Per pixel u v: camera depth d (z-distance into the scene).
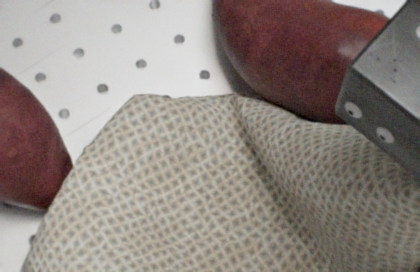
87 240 0.606
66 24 0.686
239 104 0.637
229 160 0.640
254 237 0.626
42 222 0.618
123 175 0.628
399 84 0.339
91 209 0.614
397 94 0.338
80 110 0.670
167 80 0.674
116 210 0.618
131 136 0.634
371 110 0.350
